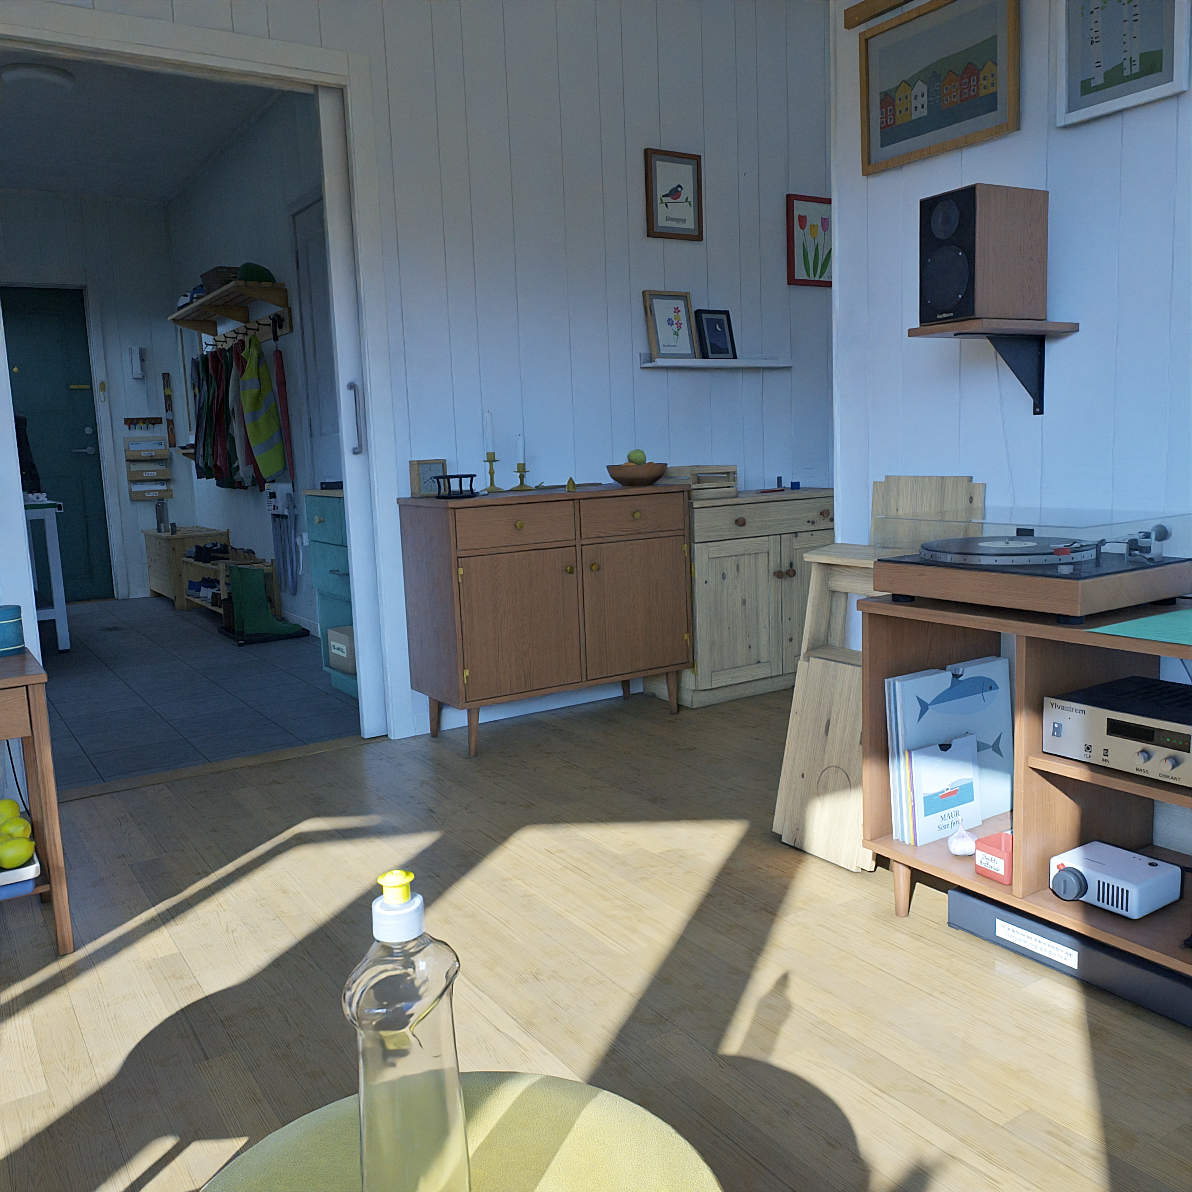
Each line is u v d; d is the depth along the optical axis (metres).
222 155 5.994
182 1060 1.686
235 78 3.124
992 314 1.938
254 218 5.632
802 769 2.457
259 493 6.116
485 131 3.473
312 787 3.032
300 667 4.731
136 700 4.210
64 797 3.017
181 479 7.408
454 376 3.497
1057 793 1.827
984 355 2.237
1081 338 2.053
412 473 3.354
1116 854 1.807
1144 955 1.621
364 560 3.434
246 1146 1.471
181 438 7.383
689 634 3.634
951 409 2.321
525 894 2.257
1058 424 2.113
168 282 7.242
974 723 2.146
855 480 2.576
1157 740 1.598
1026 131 2.101
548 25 3.559
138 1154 1.463
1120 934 1.661
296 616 5.756
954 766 2.095
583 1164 0.800
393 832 2.652
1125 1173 1.351
